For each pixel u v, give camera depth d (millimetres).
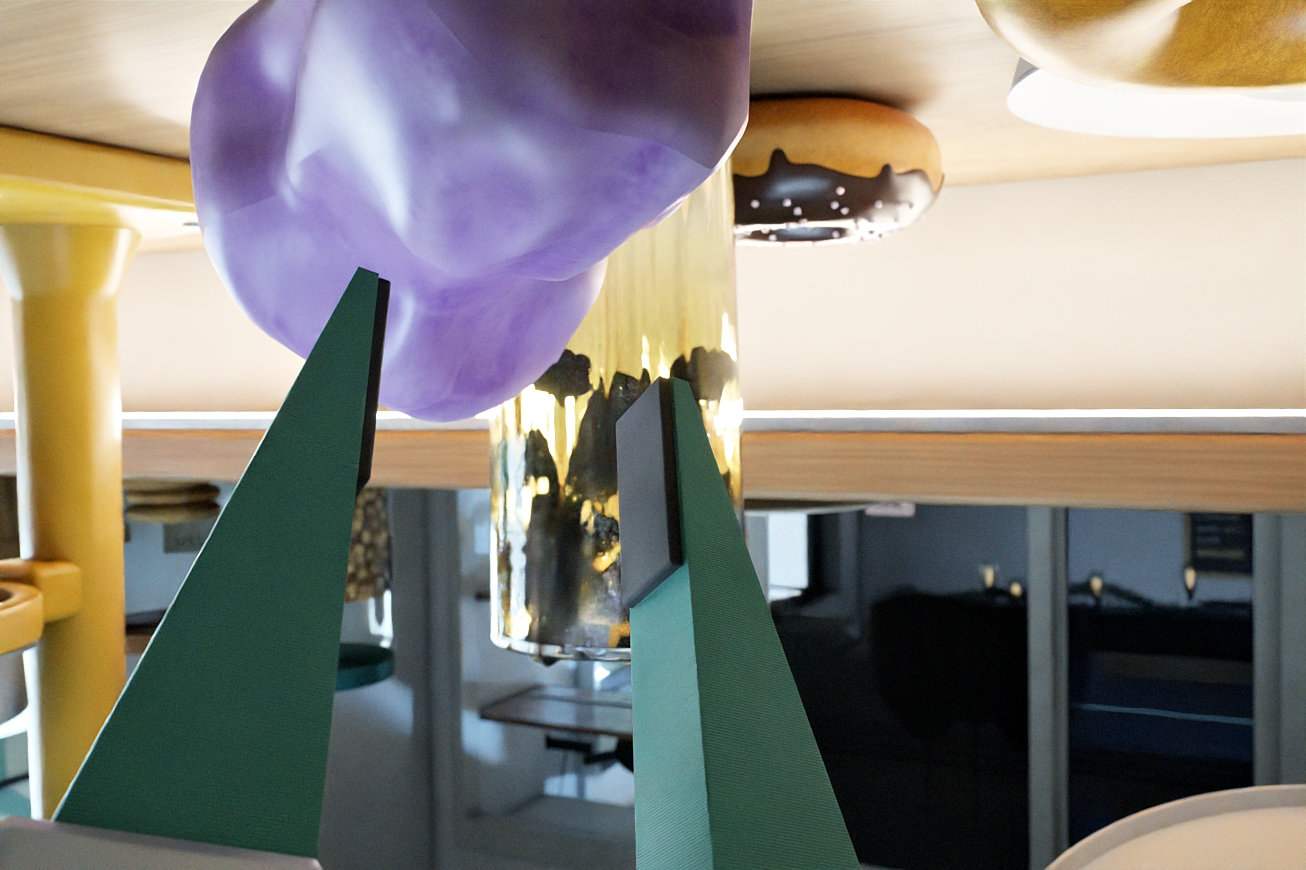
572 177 184
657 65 183
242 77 242
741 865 146
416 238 202
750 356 685
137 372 899
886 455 581
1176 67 205
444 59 176
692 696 158
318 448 148
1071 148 524
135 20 315
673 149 184
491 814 4325
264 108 239
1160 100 350
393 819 4140
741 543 175
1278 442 508
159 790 117
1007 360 623
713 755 152
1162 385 591
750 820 150
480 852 4253
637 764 165
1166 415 531
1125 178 595
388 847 4117
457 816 4293
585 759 4785
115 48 341
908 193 417
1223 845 401
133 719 119
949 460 568
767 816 151
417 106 182
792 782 156
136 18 314
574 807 4677
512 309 254
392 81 182
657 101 182
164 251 865
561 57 174
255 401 849
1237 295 575
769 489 608
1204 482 521
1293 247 564
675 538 171
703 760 151
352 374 157
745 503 698
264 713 126
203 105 247
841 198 406
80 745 556
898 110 421
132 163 483
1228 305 577
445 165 186
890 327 649
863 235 454
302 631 134
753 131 403
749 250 683
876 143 404
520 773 4680
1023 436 555
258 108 240
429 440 699
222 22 318
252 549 136
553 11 175
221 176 240
